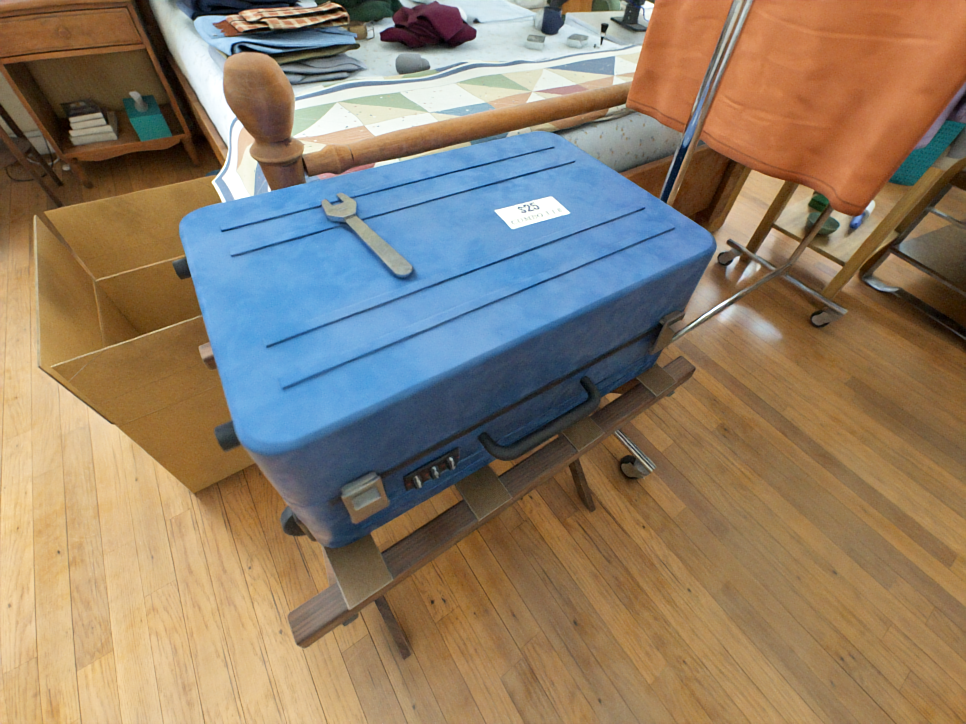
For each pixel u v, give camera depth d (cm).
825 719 78.6
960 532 103.7
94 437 105.8
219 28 102.8
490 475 53.7
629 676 81.0
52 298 76.4
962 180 136.2
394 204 51.8
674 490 106.4
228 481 100.8
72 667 76.6
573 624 86.1
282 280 42.0
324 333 37.8
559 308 41.9
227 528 93.9
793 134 61.2
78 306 85.0
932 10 47.3
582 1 228.9
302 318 38.8
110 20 150.6
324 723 73.9
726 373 132.9
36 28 141.8
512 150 63.9
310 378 34.6
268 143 56.8
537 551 95.0
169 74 191.0
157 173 188.6
